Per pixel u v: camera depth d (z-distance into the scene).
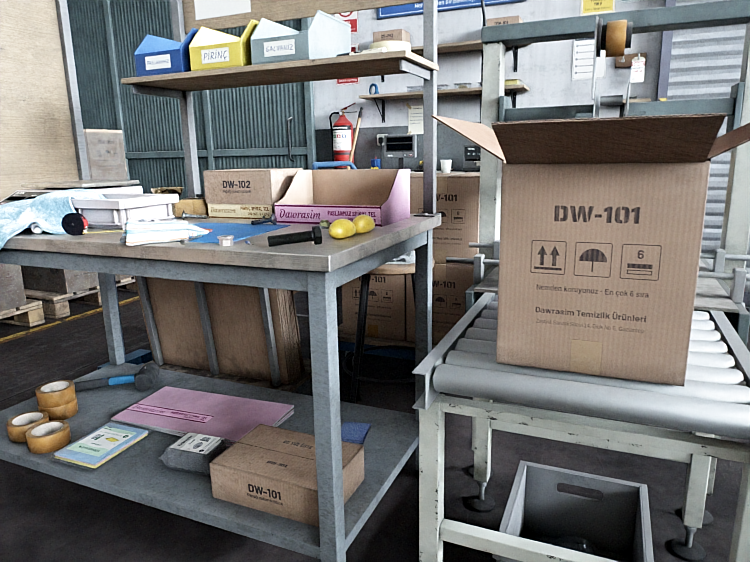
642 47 3.470
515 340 0.958
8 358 2.819
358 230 1.189
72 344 3.016
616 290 0.873
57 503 1.614
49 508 1.591
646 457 1.793
